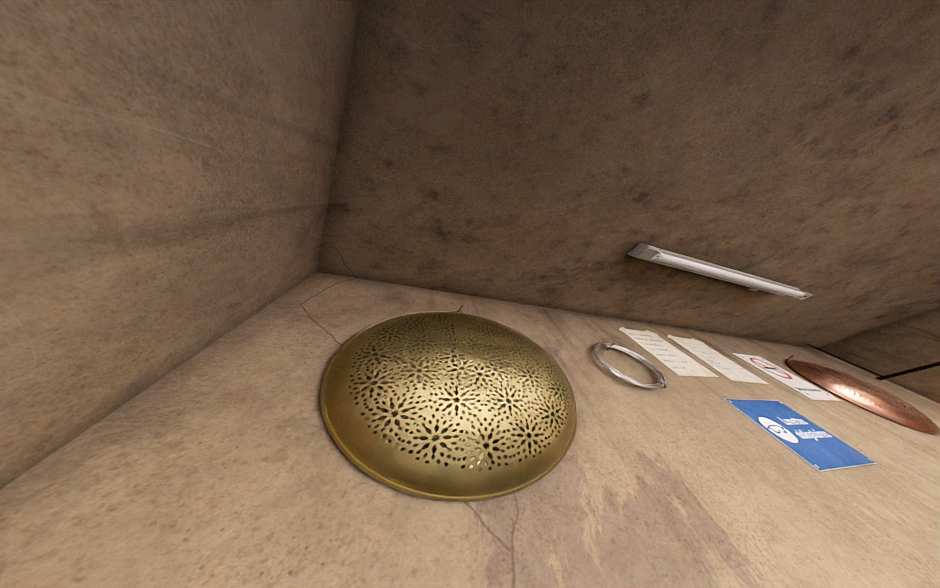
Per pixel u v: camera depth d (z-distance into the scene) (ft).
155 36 0.404
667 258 1.709
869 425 1.823
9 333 0.403
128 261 0.525
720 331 3.044
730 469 1.062
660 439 1.116
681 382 1.665
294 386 0.877
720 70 1.086
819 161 1.456
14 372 0.432
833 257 2.150
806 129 1.311
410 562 0.553
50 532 0.464
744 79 1.119
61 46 0.324
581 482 0.831
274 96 0.689
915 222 1.916
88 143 0.388
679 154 1.349
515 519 0.682
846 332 3.431
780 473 1.119
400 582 0.522
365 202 1.391
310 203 1.184
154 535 0.493
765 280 2.166
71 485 0.525
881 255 2.191
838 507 1.026
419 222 1.518
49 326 0.449
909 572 0.845
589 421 1.102
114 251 0.492
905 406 2.109
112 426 0.636
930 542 0.986
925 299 2.903
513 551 0.618
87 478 0.540
